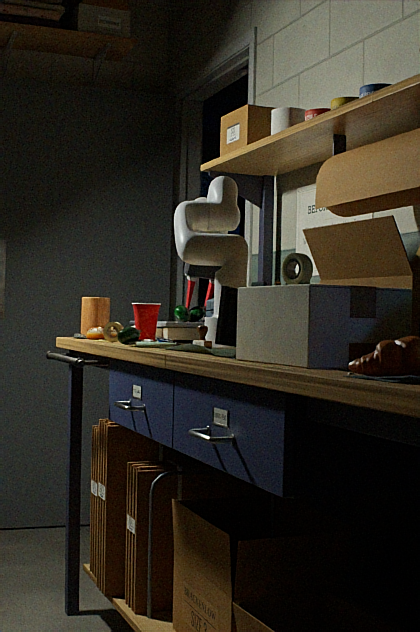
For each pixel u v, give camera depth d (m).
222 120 2.775
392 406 0.963
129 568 2.255
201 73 3.661
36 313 3.738
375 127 2.142
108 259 3.860
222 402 1.471
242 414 1.392
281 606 1.764
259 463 1.327
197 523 1.943
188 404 1.624
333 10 2.630
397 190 1.837
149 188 3.934
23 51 3.863
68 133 3.796
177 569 2.087
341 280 1.711
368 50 2.435
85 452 3.812
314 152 2.492
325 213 2.639
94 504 2.546
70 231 3.797
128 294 3.893
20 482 3.703
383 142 1.945
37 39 3.711
